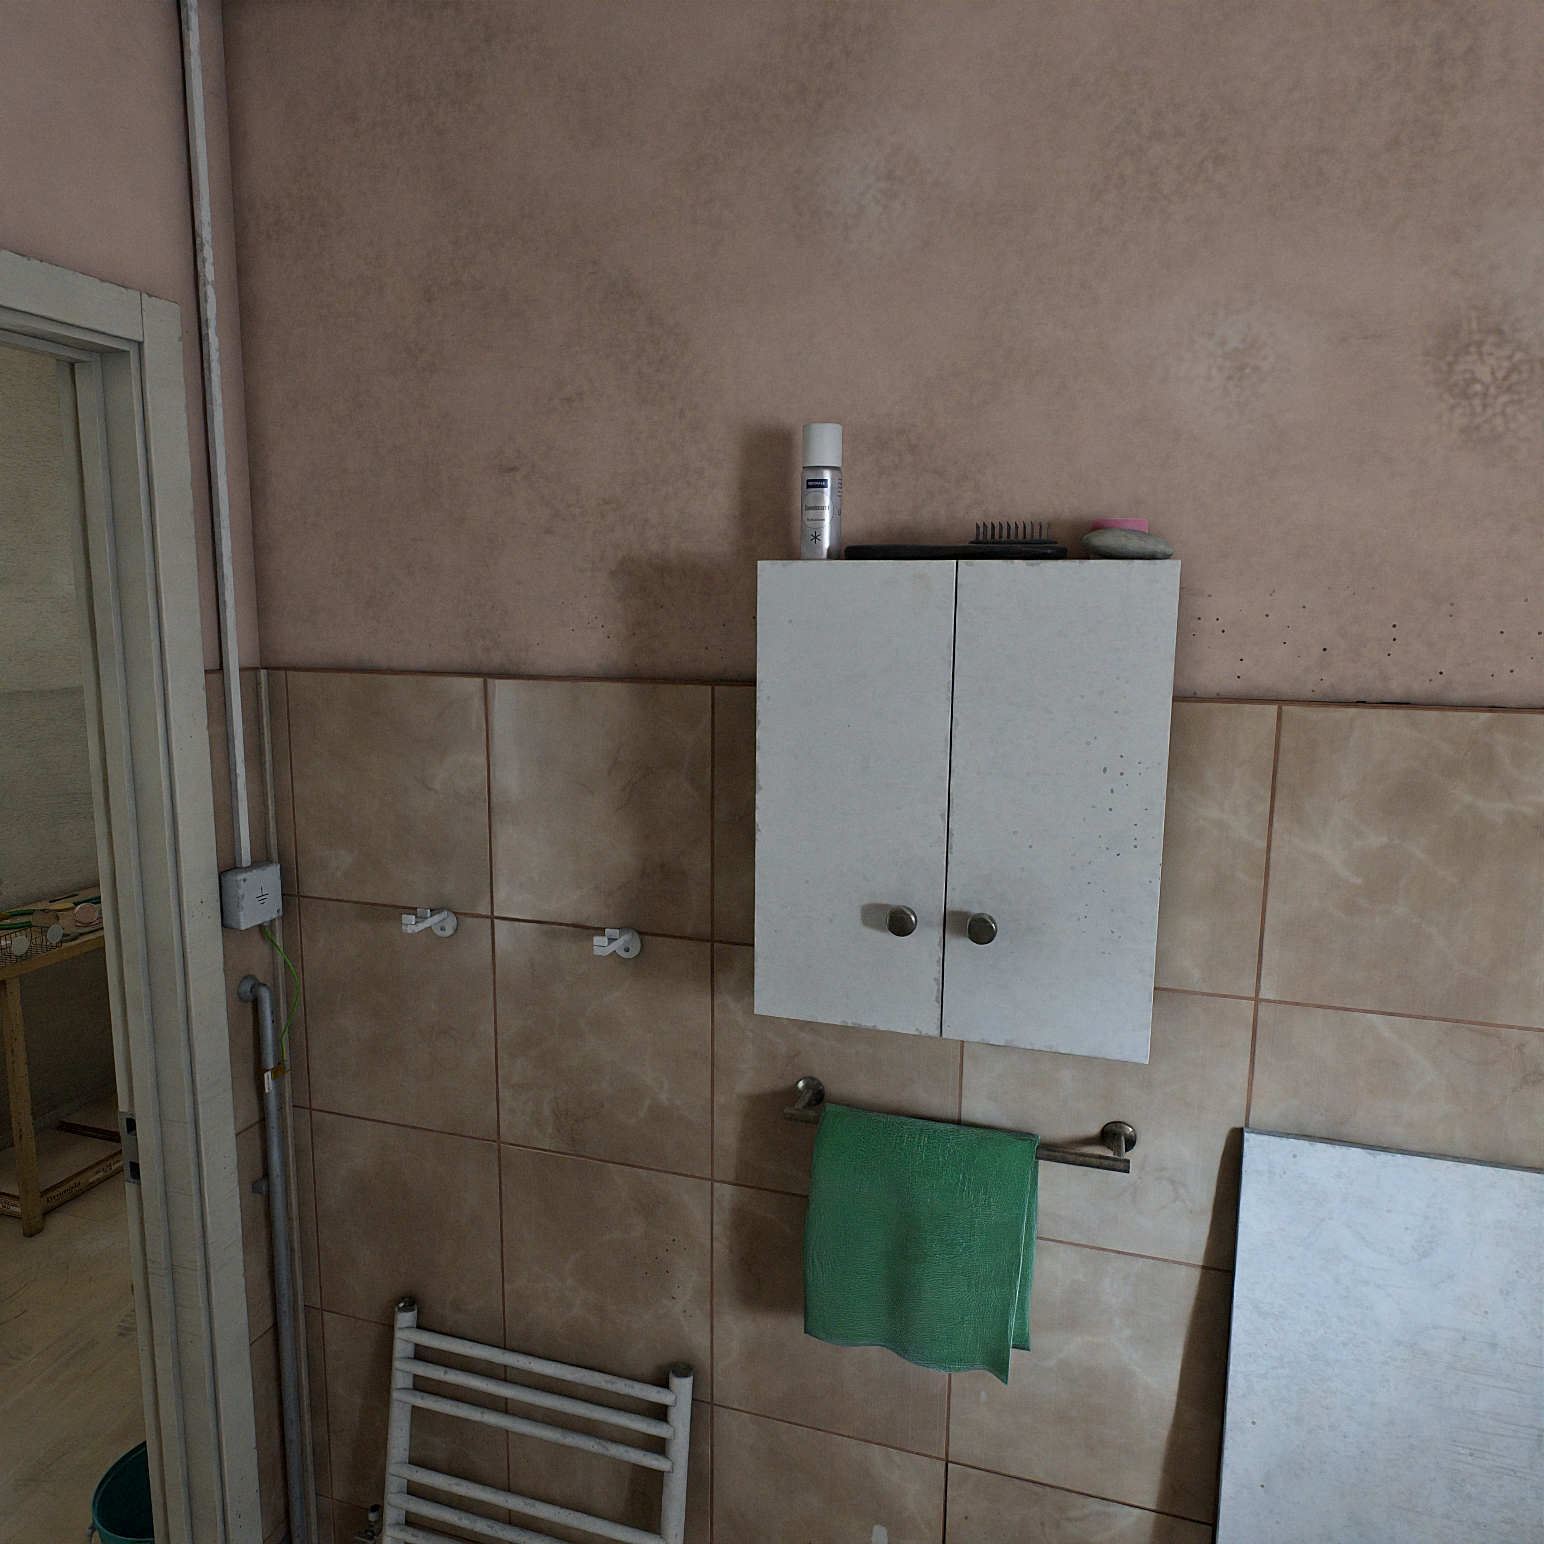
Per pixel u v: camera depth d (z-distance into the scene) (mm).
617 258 1360
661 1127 1501
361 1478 1758
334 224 1472
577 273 1379
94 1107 3700
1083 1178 1333
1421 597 1149
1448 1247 1192
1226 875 1234
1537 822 1135
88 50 1299
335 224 1472
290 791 1611
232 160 1506
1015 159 1208
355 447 1510
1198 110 1148
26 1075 3045
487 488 1458
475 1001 1564
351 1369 1732
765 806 1209
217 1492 1604
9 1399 2467
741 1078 1453
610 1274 1560
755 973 1241
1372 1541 1225
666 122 1318
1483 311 1098
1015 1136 1272
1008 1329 1286
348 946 1618
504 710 1484
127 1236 3097
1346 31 1099
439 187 1419
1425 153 1094
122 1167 3444
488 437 1447
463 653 1504
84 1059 3793
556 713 1461
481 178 1400
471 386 1444
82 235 1305
